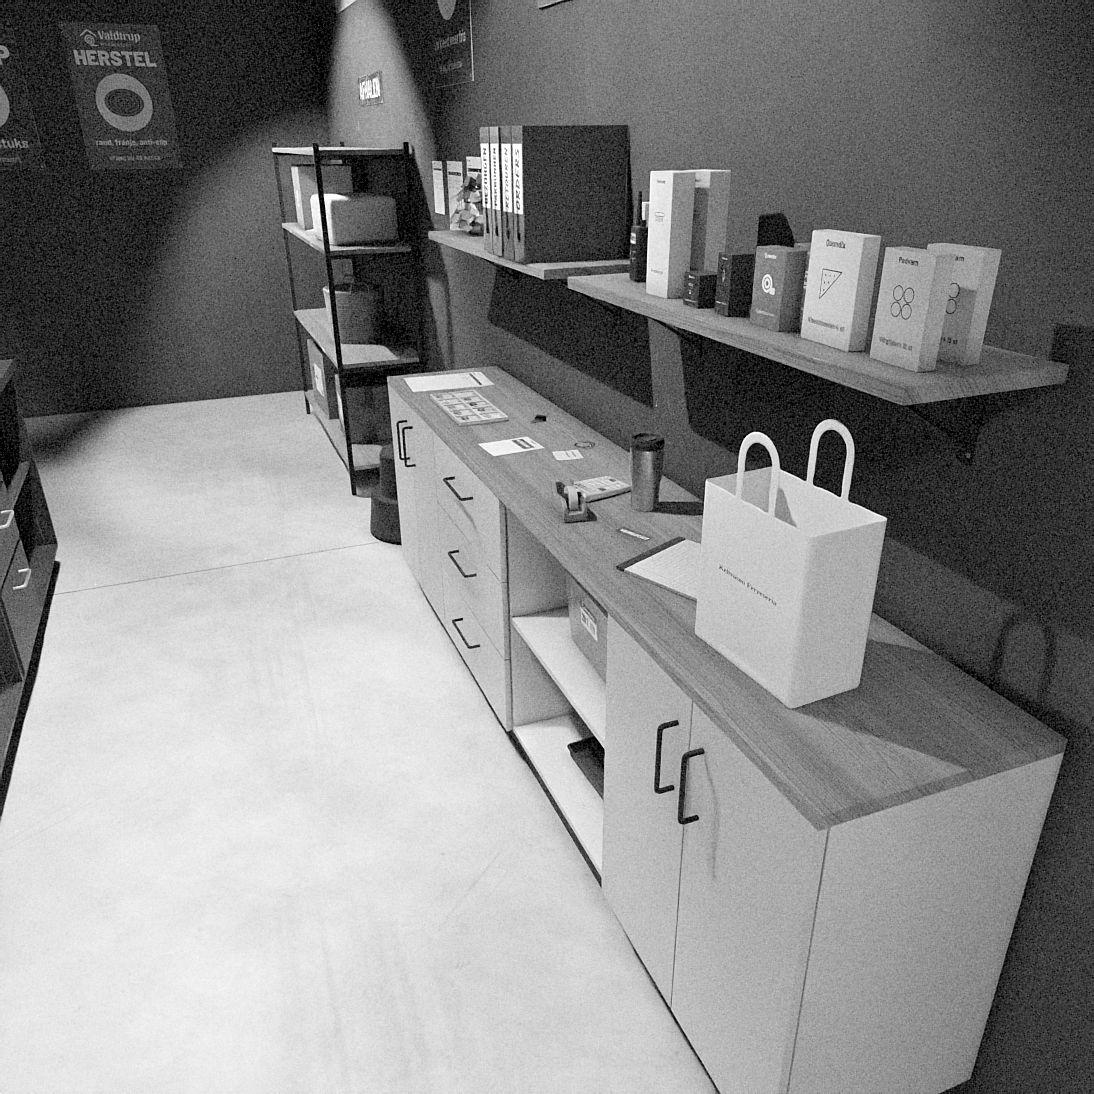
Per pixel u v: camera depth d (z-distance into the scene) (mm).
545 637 2316
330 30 5451
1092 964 1349
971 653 1464
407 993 1959
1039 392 1266
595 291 1922
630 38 2154
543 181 2205
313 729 2837
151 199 5863
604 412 2647
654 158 2140
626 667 1678
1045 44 1176
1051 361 1234
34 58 5363
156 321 6156
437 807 2499
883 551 1619
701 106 1923
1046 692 1340
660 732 1500
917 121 1389
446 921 2136
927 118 1371
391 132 4475
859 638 1384
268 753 2729
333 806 2508
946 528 1469
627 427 2519
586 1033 1867
